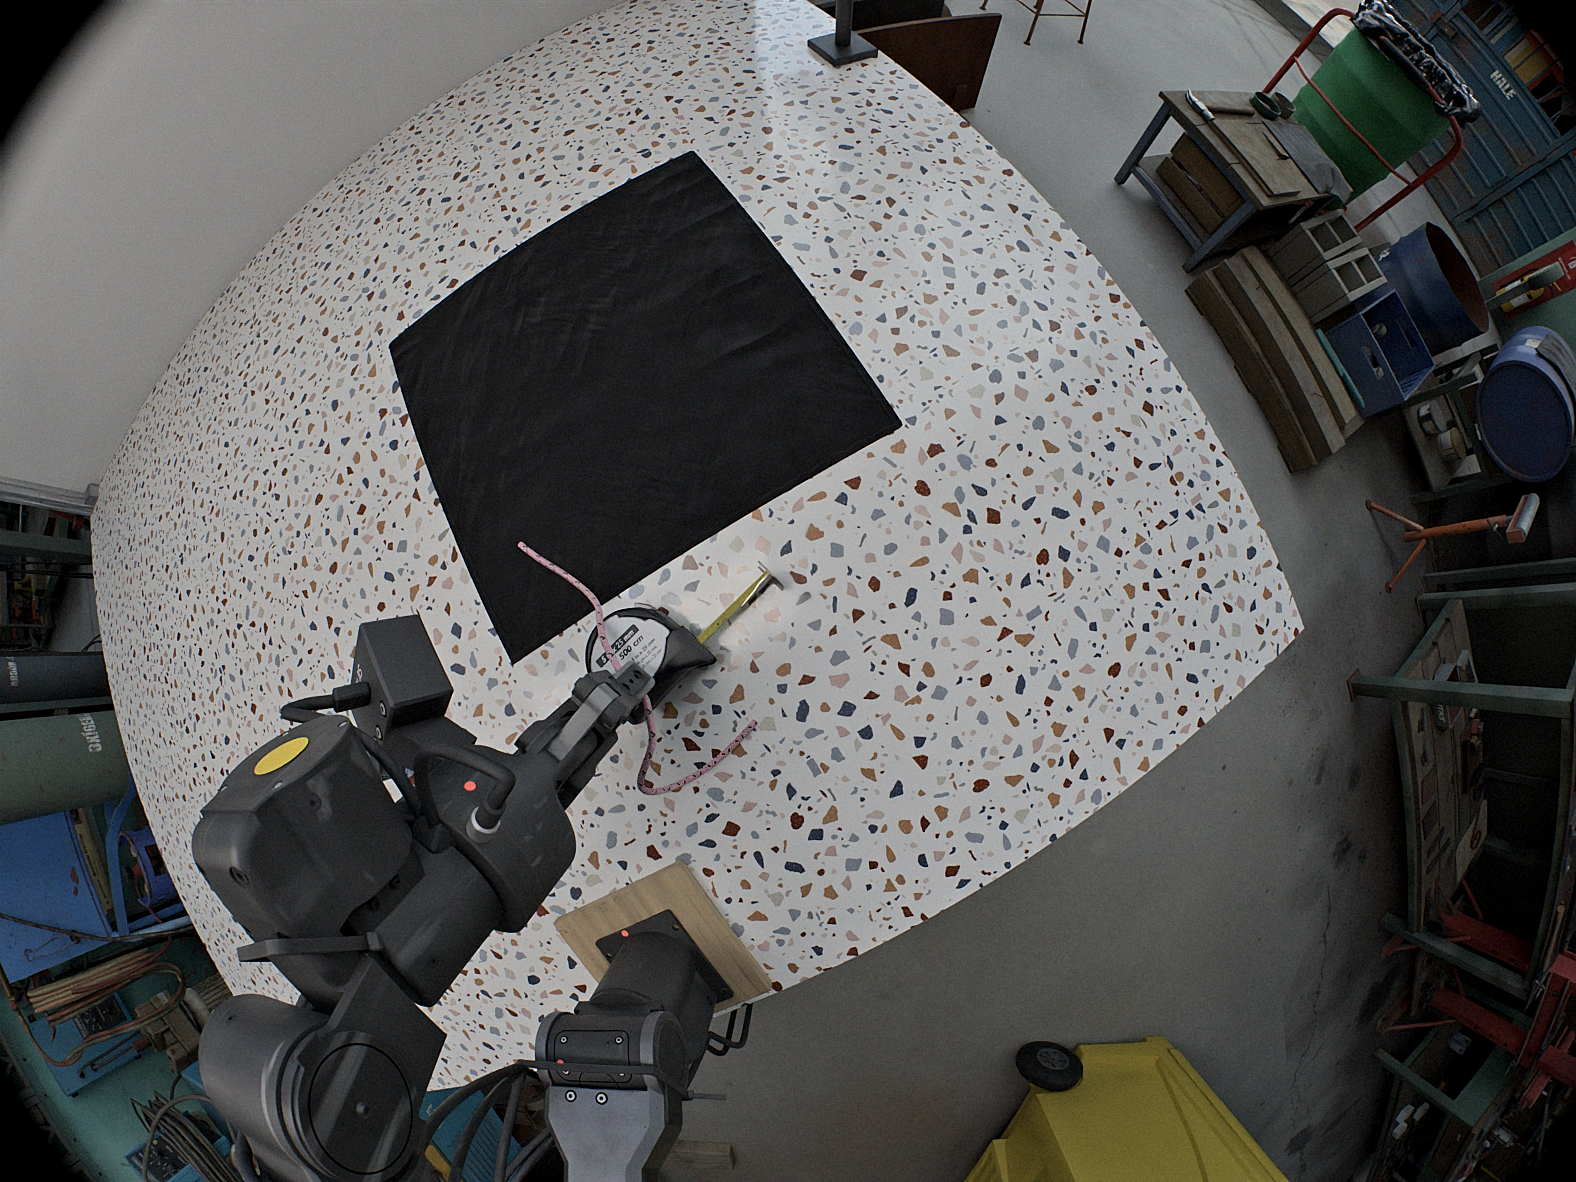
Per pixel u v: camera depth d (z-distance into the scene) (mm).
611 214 424
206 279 394
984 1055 1214
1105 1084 1022
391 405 422
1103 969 1219
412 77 382
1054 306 417
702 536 413
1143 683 406
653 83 433
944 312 418
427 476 419
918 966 1229
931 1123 1206
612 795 408
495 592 413
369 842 130
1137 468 412
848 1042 1222
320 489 421
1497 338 1270
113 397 368
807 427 415
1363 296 1061
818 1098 1215
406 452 420
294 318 430
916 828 405
